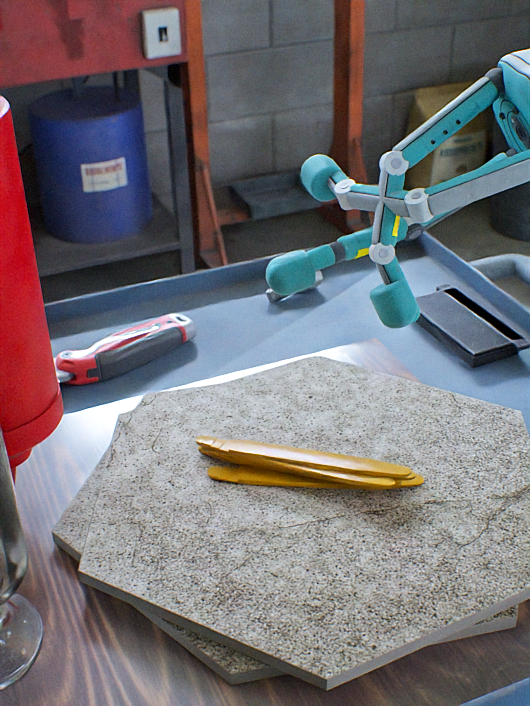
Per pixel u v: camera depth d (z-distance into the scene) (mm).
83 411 674
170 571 517
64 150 2399
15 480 597
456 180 540
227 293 815
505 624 496
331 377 669
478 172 538
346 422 625
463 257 2804
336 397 649
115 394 693
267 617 488
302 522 547
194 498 566
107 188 2459
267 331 761
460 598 495
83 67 2193
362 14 2610
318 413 634
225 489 572
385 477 554
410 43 3071
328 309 787
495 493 562
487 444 601
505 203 2857
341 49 2693
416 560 519
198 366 721
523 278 815
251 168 3070
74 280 2749
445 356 723
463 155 3092
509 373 702
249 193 2896
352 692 469
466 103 550
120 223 2523
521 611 509
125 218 2525
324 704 464
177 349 742
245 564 520
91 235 2516
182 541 536
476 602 492
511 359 717
